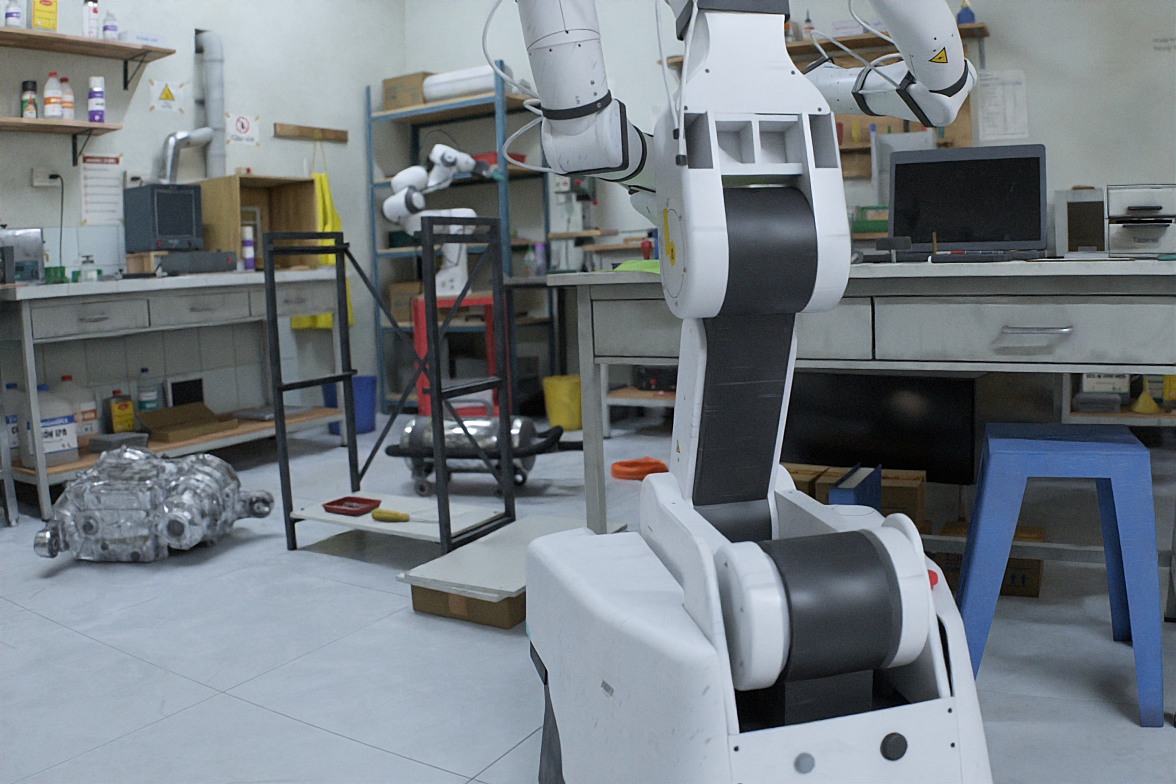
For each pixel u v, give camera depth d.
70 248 3.512
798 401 2.442
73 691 1.619
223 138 4.055
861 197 4.116
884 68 1.445
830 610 0.914
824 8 4.086
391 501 2.681
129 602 2.136
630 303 1.726
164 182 3.814
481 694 1.659
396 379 5.303
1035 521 2.541
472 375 4.887
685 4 1.121
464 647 1.881
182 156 3.987
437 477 2.275
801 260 1.068
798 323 1.573
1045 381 2.903
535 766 1.396
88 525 2.390
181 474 2.561
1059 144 3.664
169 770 1.352
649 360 1.722
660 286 1.690
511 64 4.939
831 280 1.085
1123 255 1.485
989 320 1.417
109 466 2.520
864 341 1.521
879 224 3.447
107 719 1.514
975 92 3.810
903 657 0.948
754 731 0.900
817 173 1.078
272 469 3.719
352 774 1.369
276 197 4.268
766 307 1.106
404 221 4.032
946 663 1.136
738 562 0.938
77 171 3.522
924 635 0.935
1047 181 3.709
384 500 2.695
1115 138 3.546
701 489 1.255
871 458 2.336
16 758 1.339
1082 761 1.269
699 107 1.078
